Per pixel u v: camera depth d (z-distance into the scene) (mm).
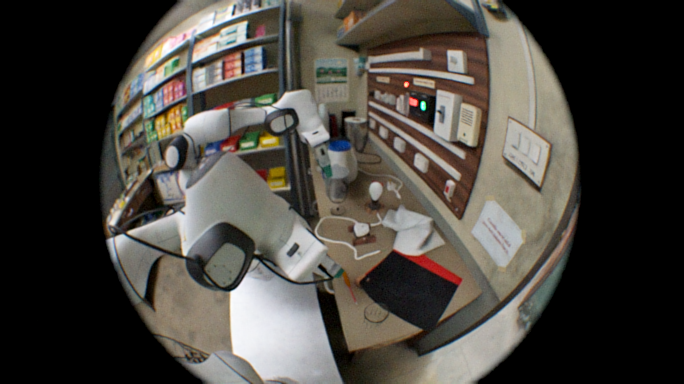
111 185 730
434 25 479
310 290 700
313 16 1200
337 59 1474
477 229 504
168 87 932
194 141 499
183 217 216
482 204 488
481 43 293
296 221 265
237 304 588
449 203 649
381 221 795
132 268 80
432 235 701
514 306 719
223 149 1400
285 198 2069
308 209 2099
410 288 514
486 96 376
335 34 1340
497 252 394
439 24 448
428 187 823
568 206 103
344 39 1149
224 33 892
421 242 645
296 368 372
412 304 461
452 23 377
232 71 1113
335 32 1329
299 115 579
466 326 442
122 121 747
